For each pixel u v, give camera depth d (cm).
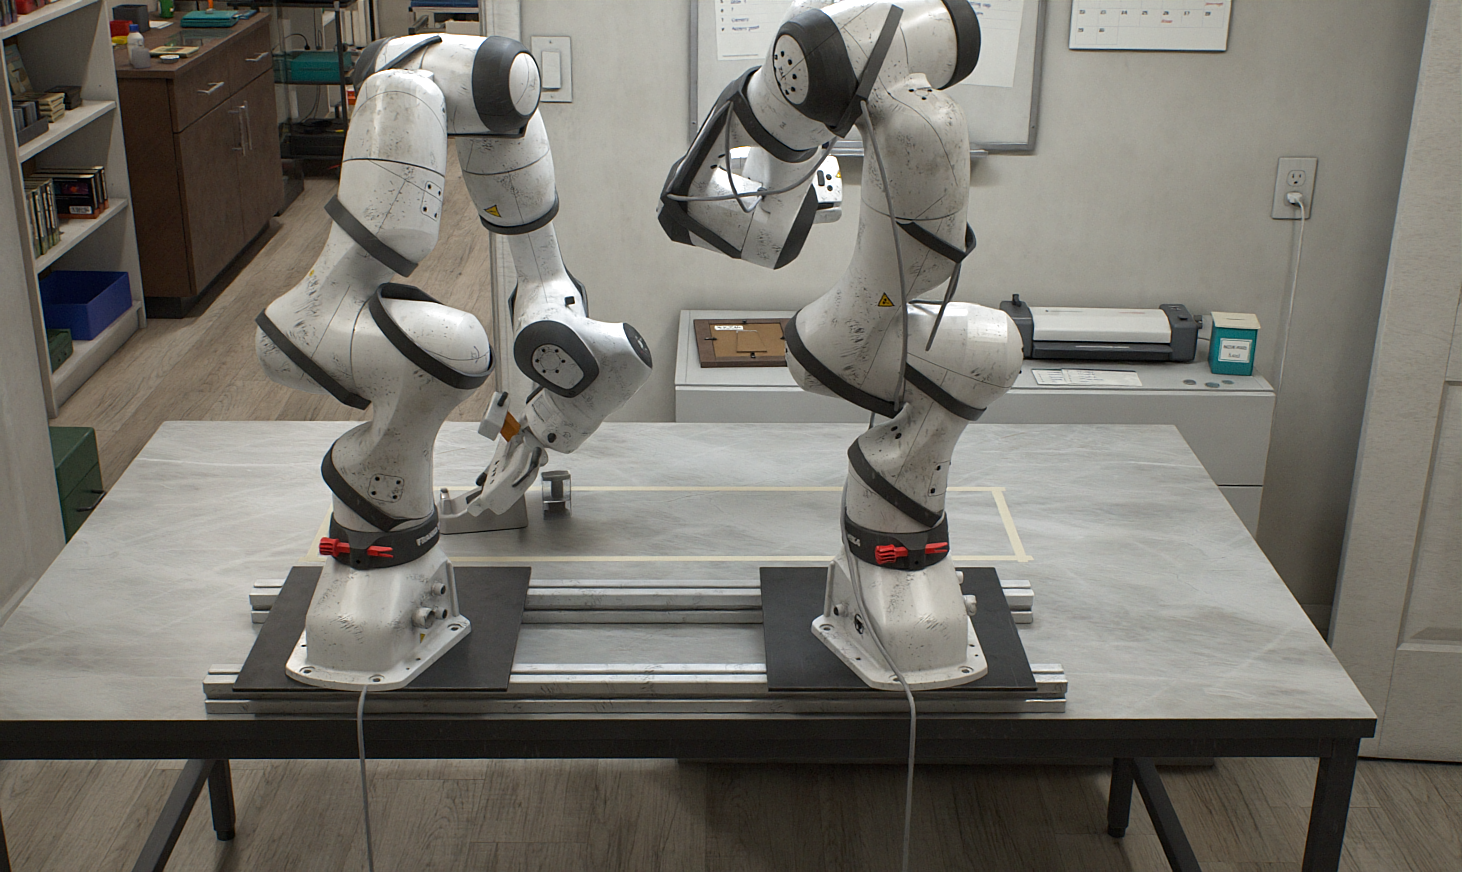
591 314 322.5
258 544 226.2
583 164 311.6
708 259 318.8
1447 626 308.1
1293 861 290.7
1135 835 297.0
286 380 183.2
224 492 241.6
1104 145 311.6
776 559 224.4
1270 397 283.5
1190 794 308.9
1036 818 301.2
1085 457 258.3
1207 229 317.9
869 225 173.4
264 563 221.0
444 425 266.4
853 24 166.4
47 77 511.9
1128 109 309.2
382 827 295.8
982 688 185.6
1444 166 277.1
